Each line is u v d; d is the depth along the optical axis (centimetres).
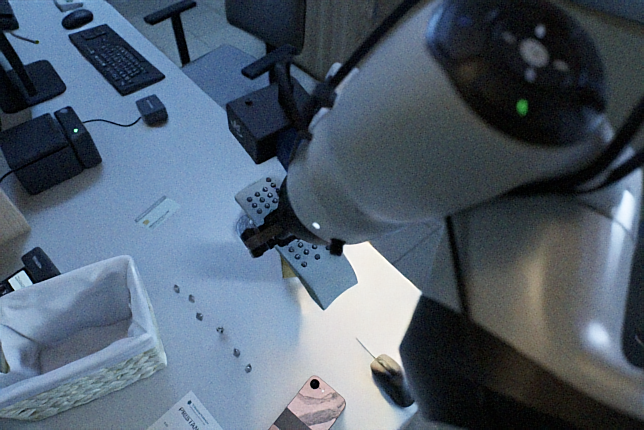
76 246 80.9
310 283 41.6
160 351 64.9
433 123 14.1
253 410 63.1
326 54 223.3
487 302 17.5
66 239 81.9
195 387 64.9
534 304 16.7
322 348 69.4
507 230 18.5
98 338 68.0
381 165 17.1
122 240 82.1
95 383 59.1
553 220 17.9
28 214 85.5
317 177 23.2
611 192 17.4
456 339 17.3
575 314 16.3
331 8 202.3
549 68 13.8
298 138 24.1
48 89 111.7
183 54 176.0
